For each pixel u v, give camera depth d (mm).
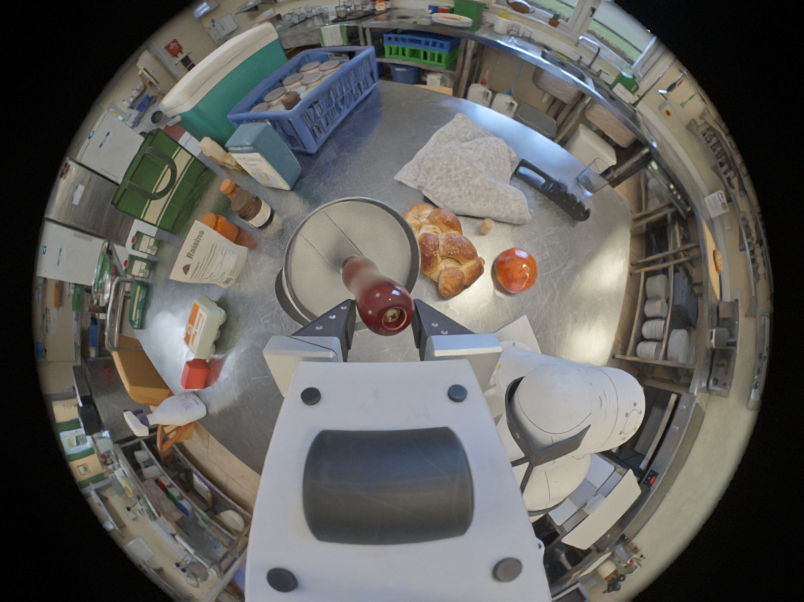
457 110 492
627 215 458
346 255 176
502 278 424
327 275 177
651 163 592
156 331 474
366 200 153
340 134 494
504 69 1021
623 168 851
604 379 142
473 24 572
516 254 402
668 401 588
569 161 474
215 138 424
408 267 206
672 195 596
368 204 164
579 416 123
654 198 776
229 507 1094
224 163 497
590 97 565
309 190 482
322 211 152
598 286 447
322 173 485
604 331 439
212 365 460
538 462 126
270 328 461
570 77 528
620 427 117
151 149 233
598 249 454
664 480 336
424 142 484
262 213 442
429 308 122
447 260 415
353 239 173
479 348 83
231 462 1306
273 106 384
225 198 493
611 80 483
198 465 1302
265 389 452
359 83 432
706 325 413
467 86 1296
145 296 484
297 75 396
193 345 393
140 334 477
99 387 645
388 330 107
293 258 158
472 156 412
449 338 88
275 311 464
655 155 523
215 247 364
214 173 505
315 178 484
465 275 410
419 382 64
